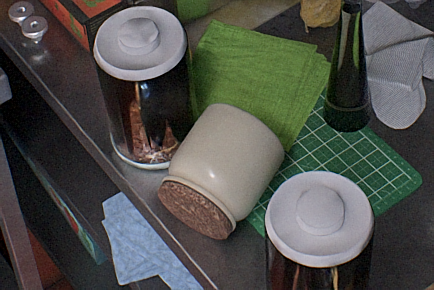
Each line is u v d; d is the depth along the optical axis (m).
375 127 1.563
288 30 1.700
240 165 1.387
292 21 1.713
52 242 2.168
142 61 1.406
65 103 1.610
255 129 1.408
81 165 1.892
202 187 1.374
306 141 1.546
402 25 1.692
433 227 1.444
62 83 1.638
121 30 1.426
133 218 1.774
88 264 2.131
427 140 1.544
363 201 1.248
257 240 1.438
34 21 1.690
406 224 1.449
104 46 1.427
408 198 1.477
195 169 1.381
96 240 1.812
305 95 1.602
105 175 1.876
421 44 1.641
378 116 1.573
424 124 1.564
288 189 1.261
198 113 1.567
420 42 1.644
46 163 1.897
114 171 1.528
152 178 1.512
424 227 1.445
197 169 1.380
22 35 1.709
